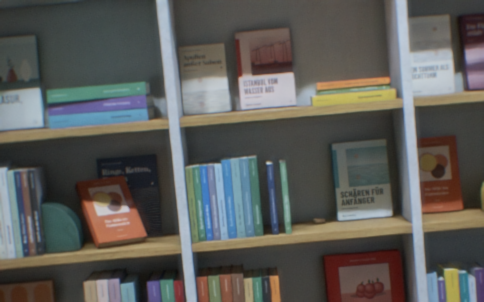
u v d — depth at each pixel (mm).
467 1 3509
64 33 3499
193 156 3550
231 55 3516
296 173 3562
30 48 3464
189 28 3504
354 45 3519
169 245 3297
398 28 3231
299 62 3522
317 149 3554
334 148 3501
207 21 3502
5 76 3461
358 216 3495
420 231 3300
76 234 3337
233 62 3518
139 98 3264
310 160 3558
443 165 3498
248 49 3481
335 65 3525
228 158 3358
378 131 3551
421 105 3261
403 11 3225
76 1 3468
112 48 3507
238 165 3298
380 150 3501
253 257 3591
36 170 3323
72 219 3337
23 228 3309
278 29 3483
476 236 3596
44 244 3342
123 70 3515
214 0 3495
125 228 3384
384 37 3517
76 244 3340
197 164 3379
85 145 3540
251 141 3548
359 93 3275
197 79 3475
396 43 3297
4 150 3537
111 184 3459
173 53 3303
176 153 3261
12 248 3311
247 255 3590
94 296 3335
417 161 3498
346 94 3275
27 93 3460
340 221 3504
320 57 3521
